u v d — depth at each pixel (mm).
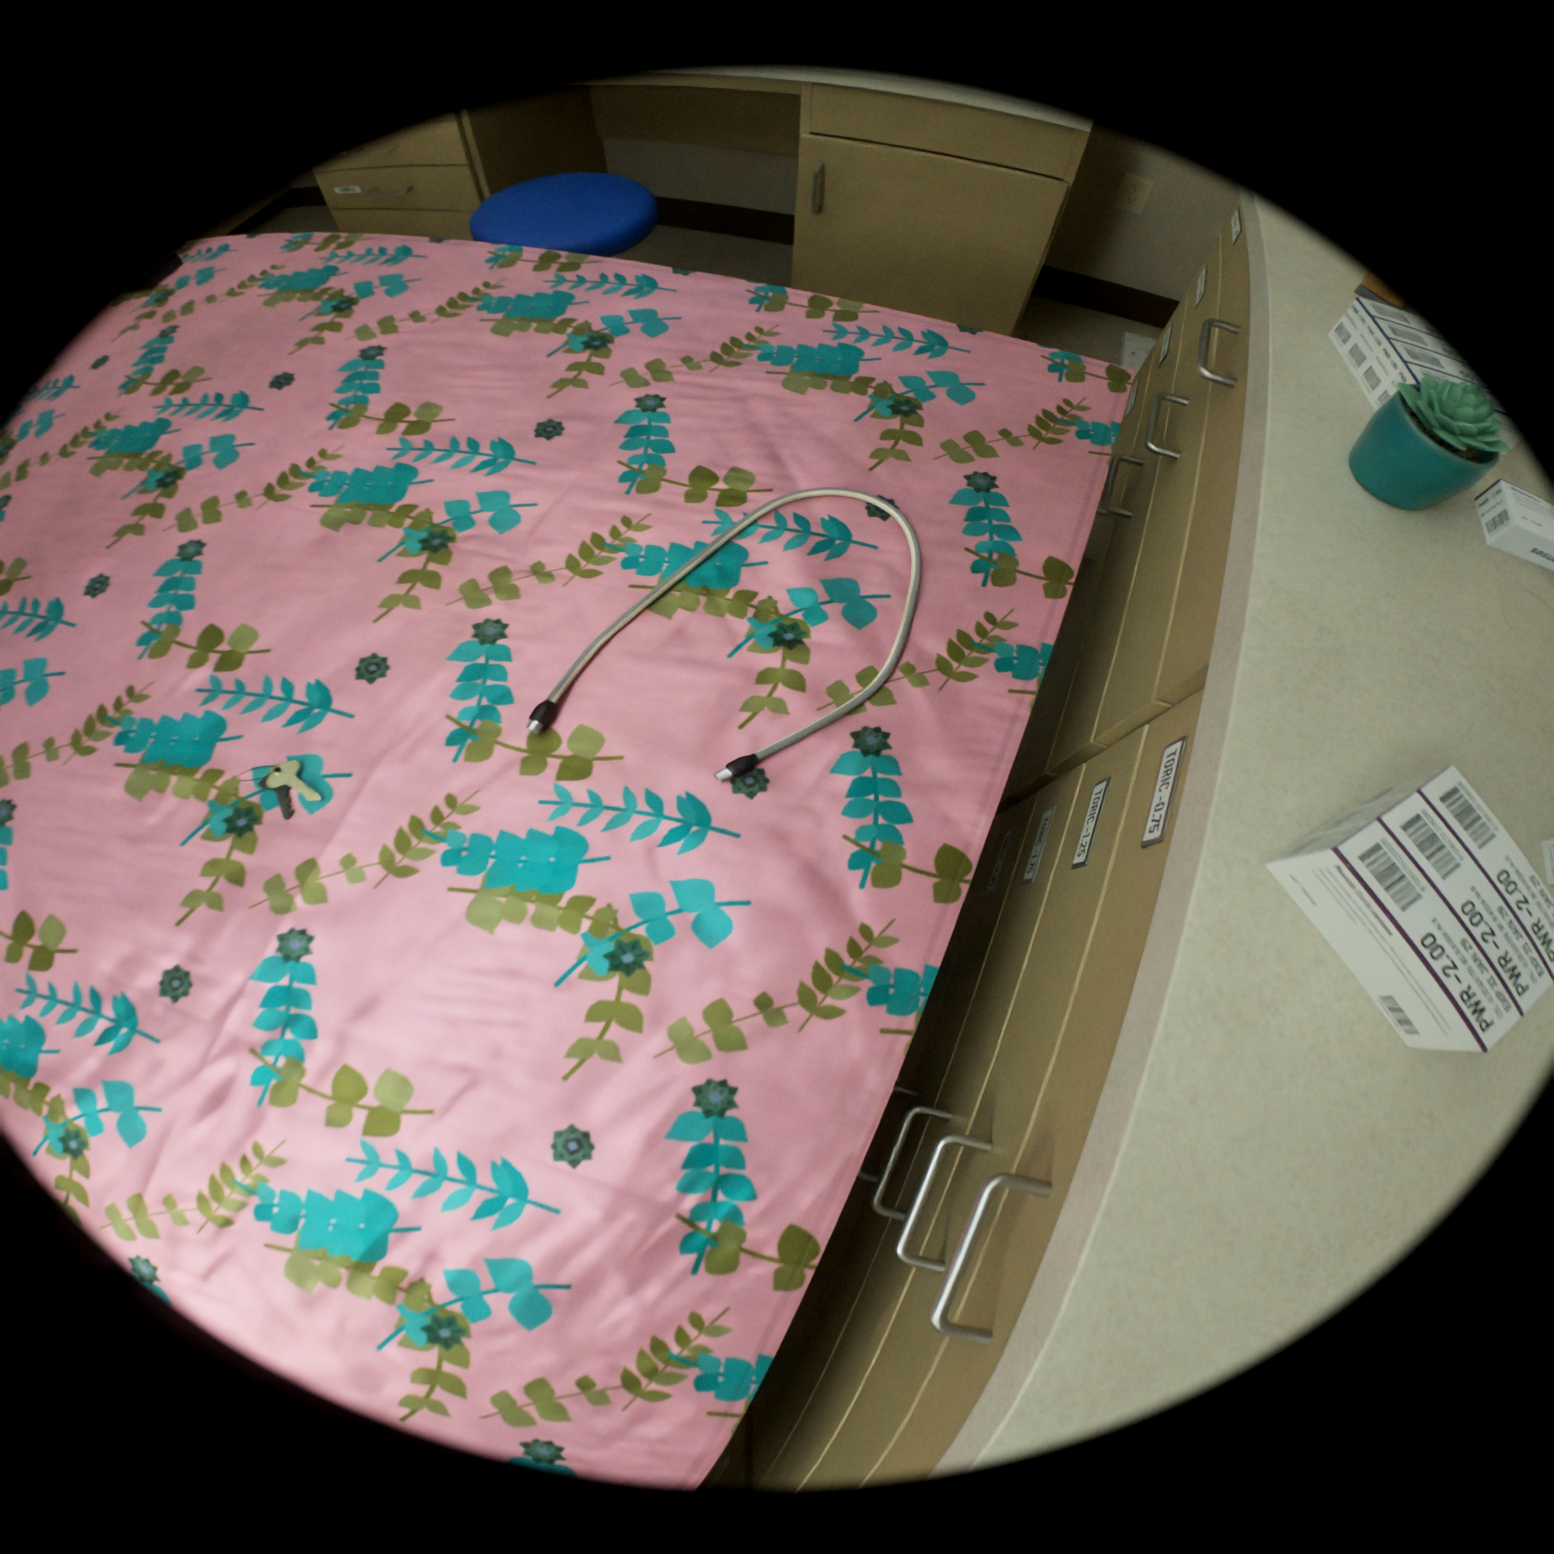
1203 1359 266
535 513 618
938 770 541
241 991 482
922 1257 453
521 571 598
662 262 1784
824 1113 462
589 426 653
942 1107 610
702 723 553
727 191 1693
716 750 546
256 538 611
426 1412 387
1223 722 376
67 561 607
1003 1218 408
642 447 644
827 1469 417
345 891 508
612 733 550
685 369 679
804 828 526
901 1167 640
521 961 493
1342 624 392
